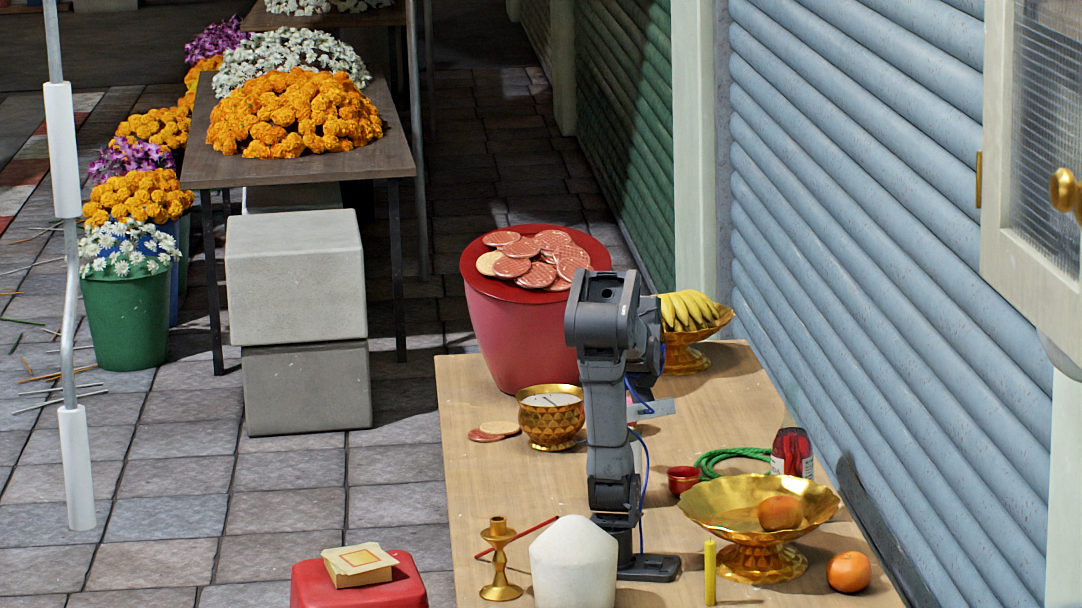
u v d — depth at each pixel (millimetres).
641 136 7234
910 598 3588
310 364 5771
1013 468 2968
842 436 4096
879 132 3639
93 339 6467
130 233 6354
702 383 3759
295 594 4070
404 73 10627
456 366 3907
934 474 3402
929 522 3432
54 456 5715
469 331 6752
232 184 6168
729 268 5388
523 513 3174
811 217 4287
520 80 11392
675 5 5656
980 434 3122
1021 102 1670
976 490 3134
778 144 4620
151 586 4826
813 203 4296
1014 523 2972
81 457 2138
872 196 3727
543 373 3660
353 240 5757
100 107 11032
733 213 5303
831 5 3981
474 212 8376
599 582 2767
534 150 9538
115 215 6707
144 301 6390
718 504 2993
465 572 2962
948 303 3267
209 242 6271
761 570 2891
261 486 5440
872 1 3641
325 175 6196
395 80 8881
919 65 3330
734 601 2833
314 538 5077
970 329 3136
